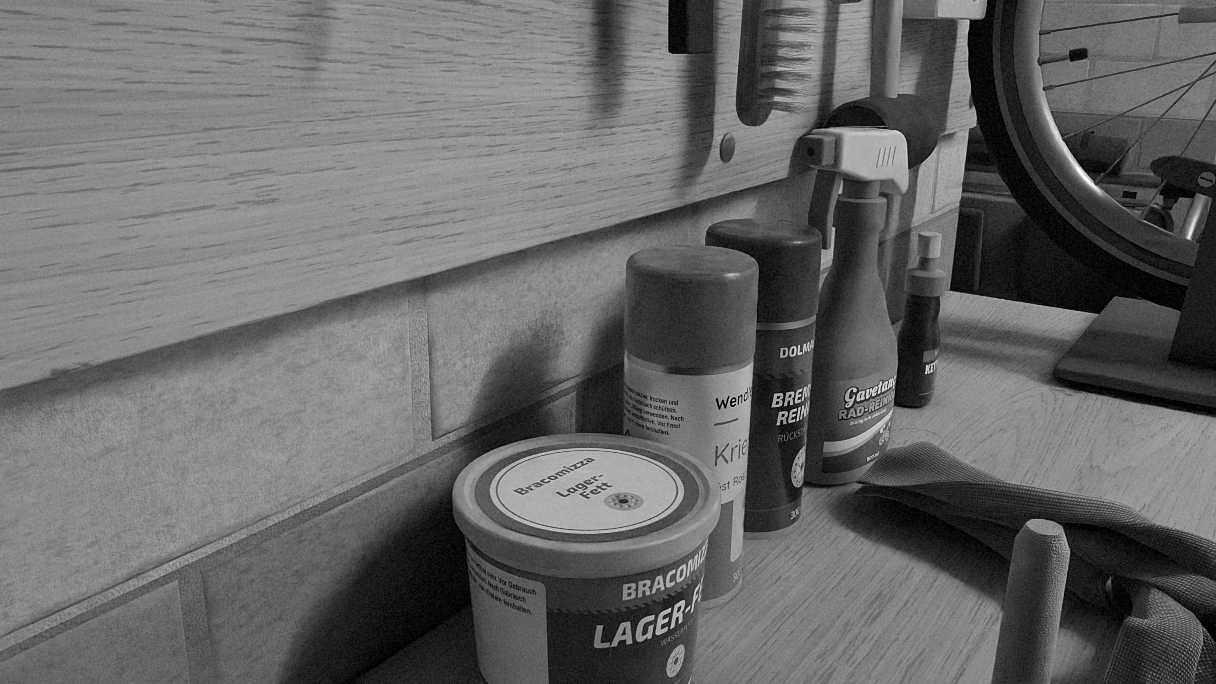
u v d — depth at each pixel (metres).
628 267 0.486
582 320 0.566
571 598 0.399
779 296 0.543
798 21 0.675
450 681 0.458
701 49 0.498
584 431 0.590
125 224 0.315
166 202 0.325
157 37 0.312
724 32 0.597
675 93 0.565
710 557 0.509
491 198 0.454
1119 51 2.275
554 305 0.541
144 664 0.373
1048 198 0.910
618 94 0.520
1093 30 2.293
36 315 0.297
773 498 0.581
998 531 0.563
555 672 0.413
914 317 0.775
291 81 0.355
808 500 0.635
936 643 0.491
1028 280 1.890
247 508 0.398
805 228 0.563
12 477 0.320
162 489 0.365
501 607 0.415
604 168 0.522
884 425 0.667
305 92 0.361
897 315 1.031
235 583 0.400
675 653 0.429
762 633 0.497
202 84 0.328
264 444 0.399
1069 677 0.467
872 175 0.612
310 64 0.361
